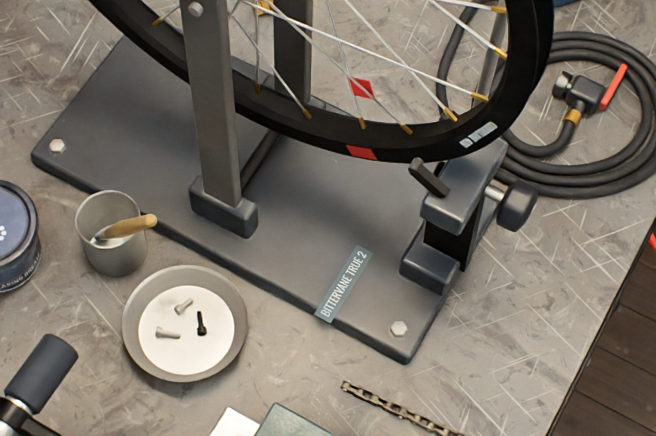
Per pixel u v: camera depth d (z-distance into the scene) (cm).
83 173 107.7
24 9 118.0
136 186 107.3
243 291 105.2
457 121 85.6
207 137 93.4
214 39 80.6
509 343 103.7
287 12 95.7
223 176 97.8
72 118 110.3
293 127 96.5
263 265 104.2
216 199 102.2
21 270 102.6
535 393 101.7
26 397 86.0
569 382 102.2
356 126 94.2
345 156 109.2
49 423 99.5
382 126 92.8
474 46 117.3
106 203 103.8
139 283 105.3
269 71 115.5
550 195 109.5
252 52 116.4
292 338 103.4
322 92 114.5
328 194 107.4
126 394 100.8
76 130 109.7
